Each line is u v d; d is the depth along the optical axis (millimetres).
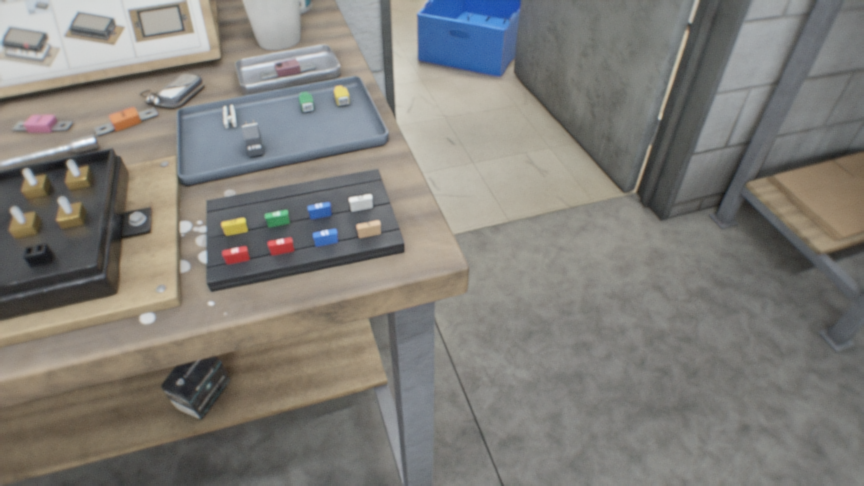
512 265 1636
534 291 1568
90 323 409
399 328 538
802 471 1194
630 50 1630
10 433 1060
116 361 403
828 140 1761
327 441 1257
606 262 1645
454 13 2760
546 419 1295
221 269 437
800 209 1530
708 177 1687
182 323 415
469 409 1315
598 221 1768
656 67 1543
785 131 1651
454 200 1836
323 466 1215
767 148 1545
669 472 1200
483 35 2297
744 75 1422
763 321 1489
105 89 659
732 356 1411
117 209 462
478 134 2099
